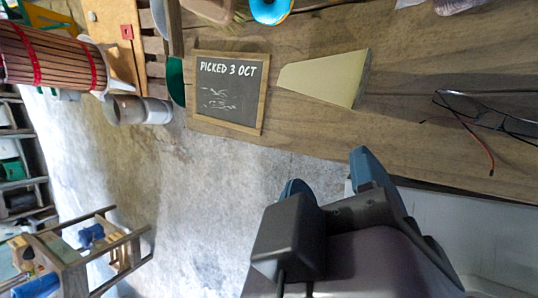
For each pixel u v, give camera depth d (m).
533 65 0.271
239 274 1.889
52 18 2.299
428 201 0.464
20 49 1.195
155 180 2.342
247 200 1.645
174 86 1.405
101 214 2.913
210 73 0.521
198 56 0.530
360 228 0.096
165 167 2.180
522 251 0.418
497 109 0.288
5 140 3.889
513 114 0.283
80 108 2.905
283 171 1.402
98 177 3.140
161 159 2.187
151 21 1.387
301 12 0.385
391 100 0.338
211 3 0.393
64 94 2.683
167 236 2.456
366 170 0.126
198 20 0.514
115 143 2.643
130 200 2.772
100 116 2.678
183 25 0.544
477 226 0.437
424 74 0.312
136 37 1.482
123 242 2.379
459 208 0.442
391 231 0.084
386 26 0.324
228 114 0.519
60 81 1.350
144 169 2.417
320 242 0.097
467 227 0.444
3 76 1.316
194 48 0.541
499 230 0.424
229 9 0.401
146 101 1.748
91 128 2.887
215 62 0.505
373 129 0.359
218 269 2.047
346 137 0.385
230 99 0.505
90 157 3.124
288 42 0.406
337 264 0.089
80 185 3.567
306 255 0.086
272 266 0.094
